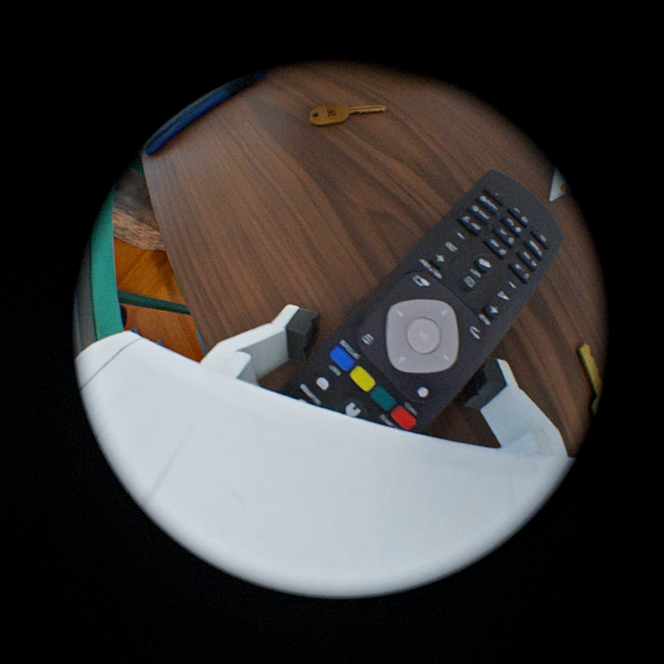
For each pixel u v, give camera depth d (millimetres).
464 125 102
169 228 116
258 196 110
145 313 1033
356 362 75
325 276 102
